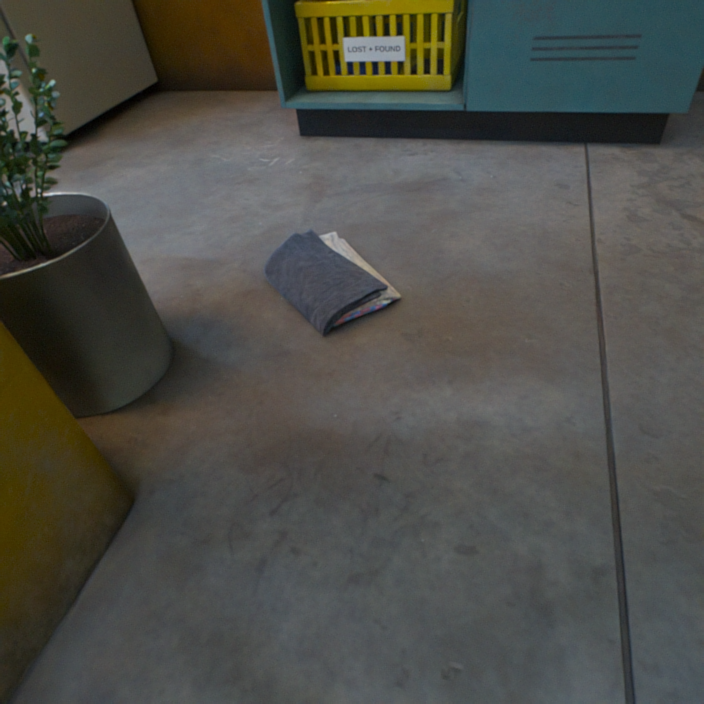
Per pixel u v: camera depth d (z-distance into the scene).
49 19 1.415
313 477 0.644
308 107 1.358
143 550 0.590
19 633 0.487
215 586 0.554
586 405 0.694
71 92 1.514
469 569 0.547
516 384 0.730
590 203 1.087
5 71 1.340
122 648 0.515
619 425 0.666
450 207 1.111
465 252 0.981
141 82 1.782
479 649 0.491
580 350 0.770
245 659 0.500
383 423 0.697
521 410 0.696
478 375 0.748
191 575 0.564
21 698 0.490
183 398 0.759
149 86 1.899
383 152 1.347
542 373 0.742
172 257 1.047
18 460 0.461
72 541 0.537
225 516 0.614
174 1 1.673
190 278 0.987
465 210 1.097
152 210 1.205
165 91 1.887
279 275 0.923
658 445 0.640
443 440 0.670
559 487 0.608
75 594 0.551
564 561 0.545
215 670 0.495
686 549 0.545
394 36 1.262
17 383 0.450
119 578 0.568
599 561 0.542
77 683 0.495
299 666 0.492
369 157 1.331
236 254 1.037
